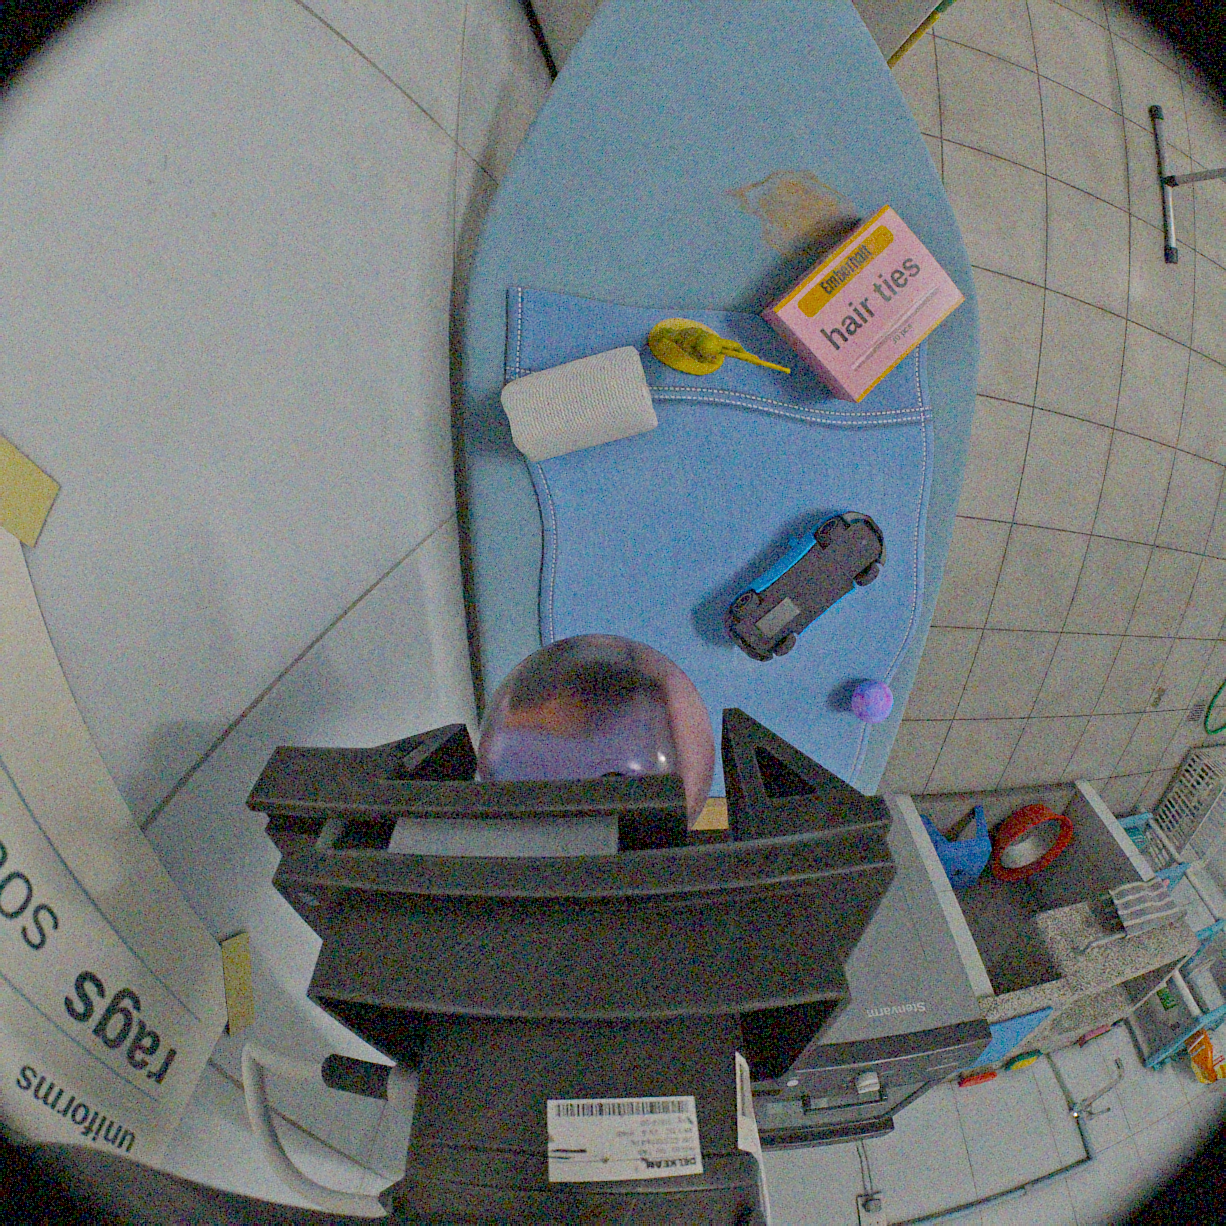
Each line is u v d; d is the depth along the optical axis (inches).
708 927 2.90
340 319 9.14
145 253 4.28
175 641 5.92
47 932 3.24
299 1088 7.19
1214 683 51.89
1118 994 39.52
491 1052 2.45
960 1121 36.40
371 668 11.95
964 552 48.46
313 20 5.23
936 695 55.53
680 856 3.20
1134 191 29.44
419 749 5.00
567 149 11.60
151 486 5.29
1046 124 28.87
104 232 3.57
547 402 12.56
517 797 3.71
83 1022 3.29
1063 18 21.86
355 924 2.99
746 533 15.81
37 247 2.79
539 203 12.32
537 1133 2.00
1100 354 38.04
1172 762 58.35
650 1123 2.08
